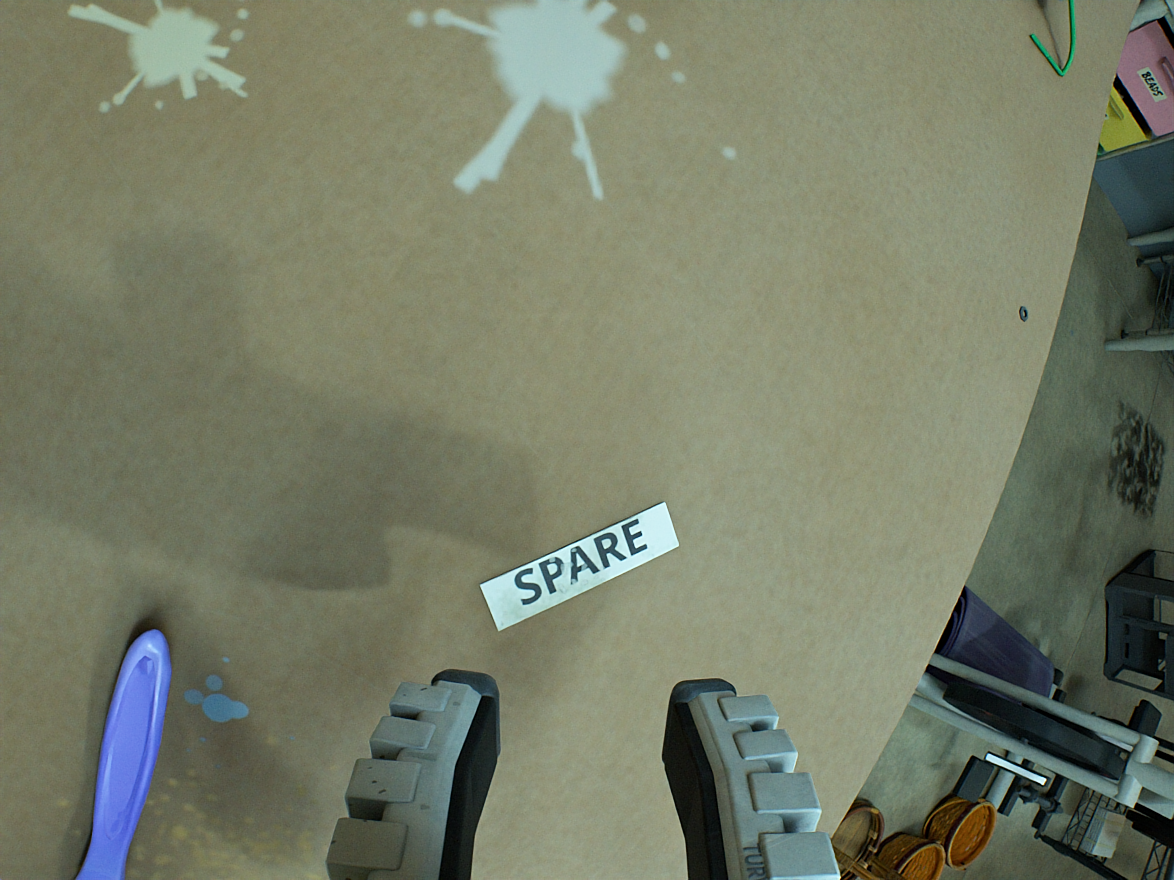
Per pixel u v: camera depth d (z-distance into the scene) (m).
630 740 0.210
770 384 0.224
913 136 0.248
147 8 0.151
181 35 0.154
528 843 0.199
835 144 0.233
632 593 0.208
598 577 0.203
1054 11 0.295
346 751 0.179
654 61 0.207
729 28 0.217
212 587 0.166
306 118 0.170
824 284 0.231
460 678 0.130
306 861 0.174
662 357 0.210
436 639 0.188
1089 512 1.739
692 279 0.213
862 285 0.238
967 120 0.262
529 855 0.199
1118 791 0.892
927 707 1.279
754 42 0.220
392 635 0.183
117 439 0.156
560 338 0.198
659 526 0.210
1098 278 1.746
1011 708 1.062
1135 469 1.854
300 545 0.174
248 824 0.168
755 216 0.221
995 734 1.136
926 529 0.253
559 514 0.200
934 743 1.517
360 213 0.177
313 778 0.175
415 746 0.110
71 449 0.151
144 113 0.154
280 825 0.172
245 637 0.169
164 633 0.161
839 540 0.236
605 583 0.205
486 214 0.189
